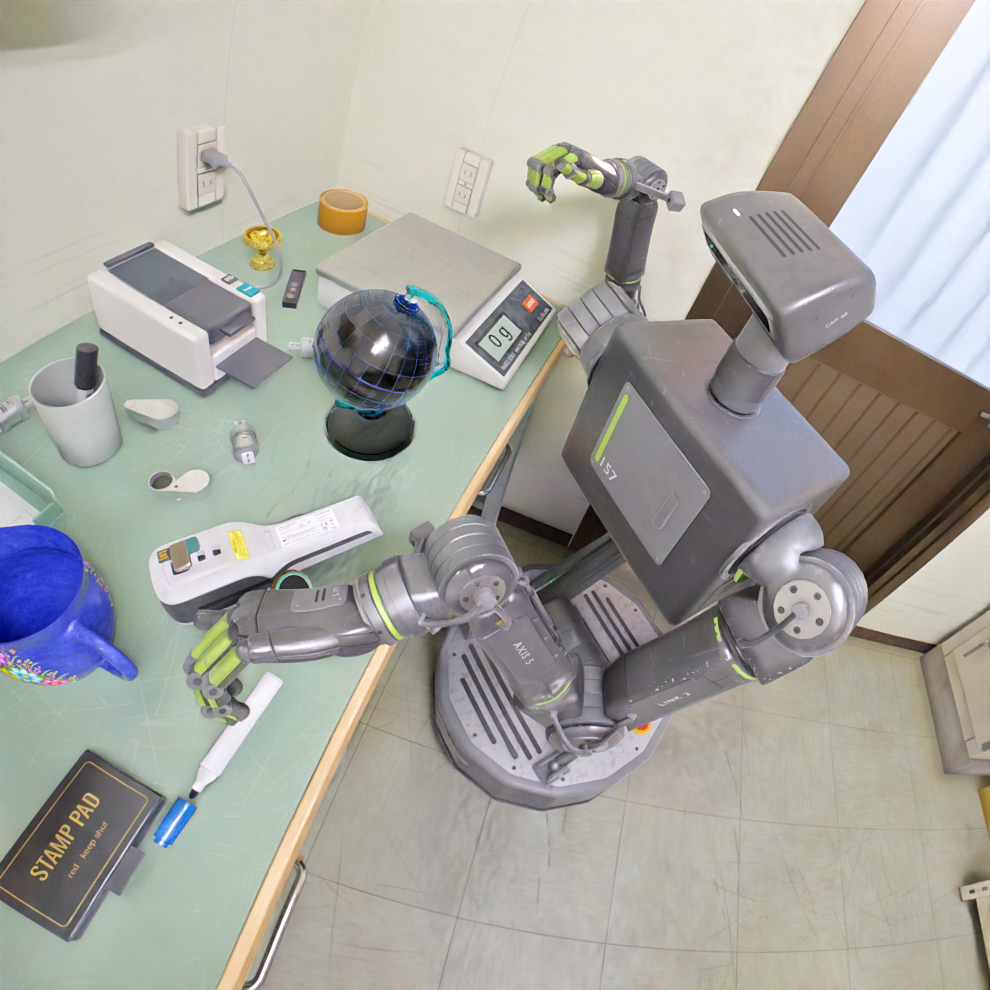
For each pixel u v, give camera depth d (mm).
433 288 714
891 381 1208
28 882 115
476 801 824
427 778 808
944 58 856
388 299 496
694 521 509
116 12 314
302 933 487
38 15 238
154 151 443
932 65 849
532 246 969
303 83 659
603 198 923
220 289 473
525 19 753
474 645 889
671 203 744
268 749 285
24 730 172
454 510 564
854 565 516
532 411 1183
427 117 828
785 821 1093
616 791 983
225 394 479
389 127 832
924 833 1203
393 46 756
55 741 184
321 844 611
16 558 200
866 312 439
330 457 514
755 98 835
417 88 799
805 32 778
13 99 247
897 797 1272
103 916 137
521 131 853
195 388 446
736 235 439
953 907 1037
